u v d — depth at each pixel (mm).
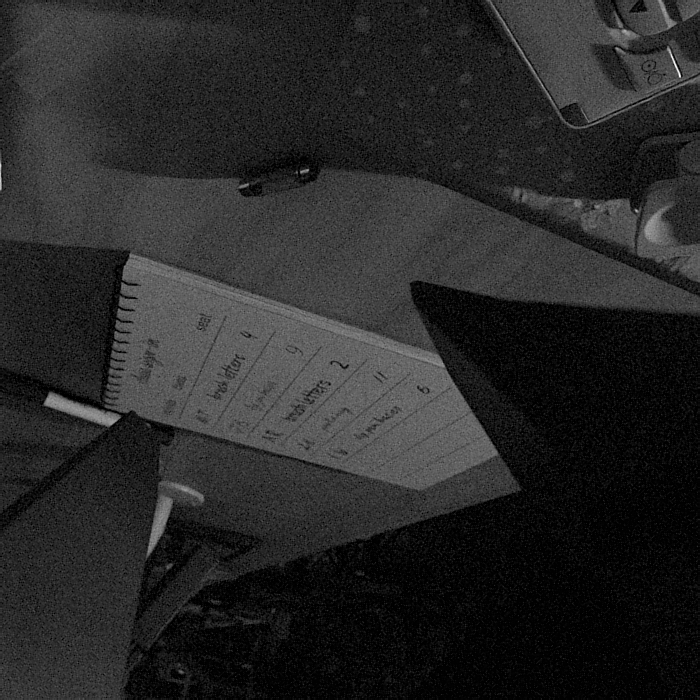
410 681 5447
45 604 95
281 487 569
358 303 286
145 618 551
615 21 128
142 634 545
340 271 266
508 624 57
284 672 5983
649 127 182
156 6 171
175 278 277
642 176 194
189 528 753
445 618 4947
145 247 271
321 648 4510
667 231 187
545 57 136
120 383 387
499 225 228
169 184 233
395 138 199
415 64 175
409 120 192
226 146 212
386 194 222
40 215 261
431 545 4653
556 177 204
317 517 648
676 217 182
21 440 554
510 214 222
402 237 241
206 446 496
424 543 4628
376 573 6000
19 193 250
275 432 424
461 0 158
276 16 169
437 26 164
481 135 193
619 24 128
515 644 58
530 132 190
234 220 246
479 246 239
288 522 687
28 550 95
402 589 3524
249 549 796
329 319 299
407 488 519
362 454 438
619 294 253
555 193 210
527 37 133
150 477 127
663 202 176
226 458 516
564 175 203
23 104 209
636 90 139
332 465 468
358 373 329
